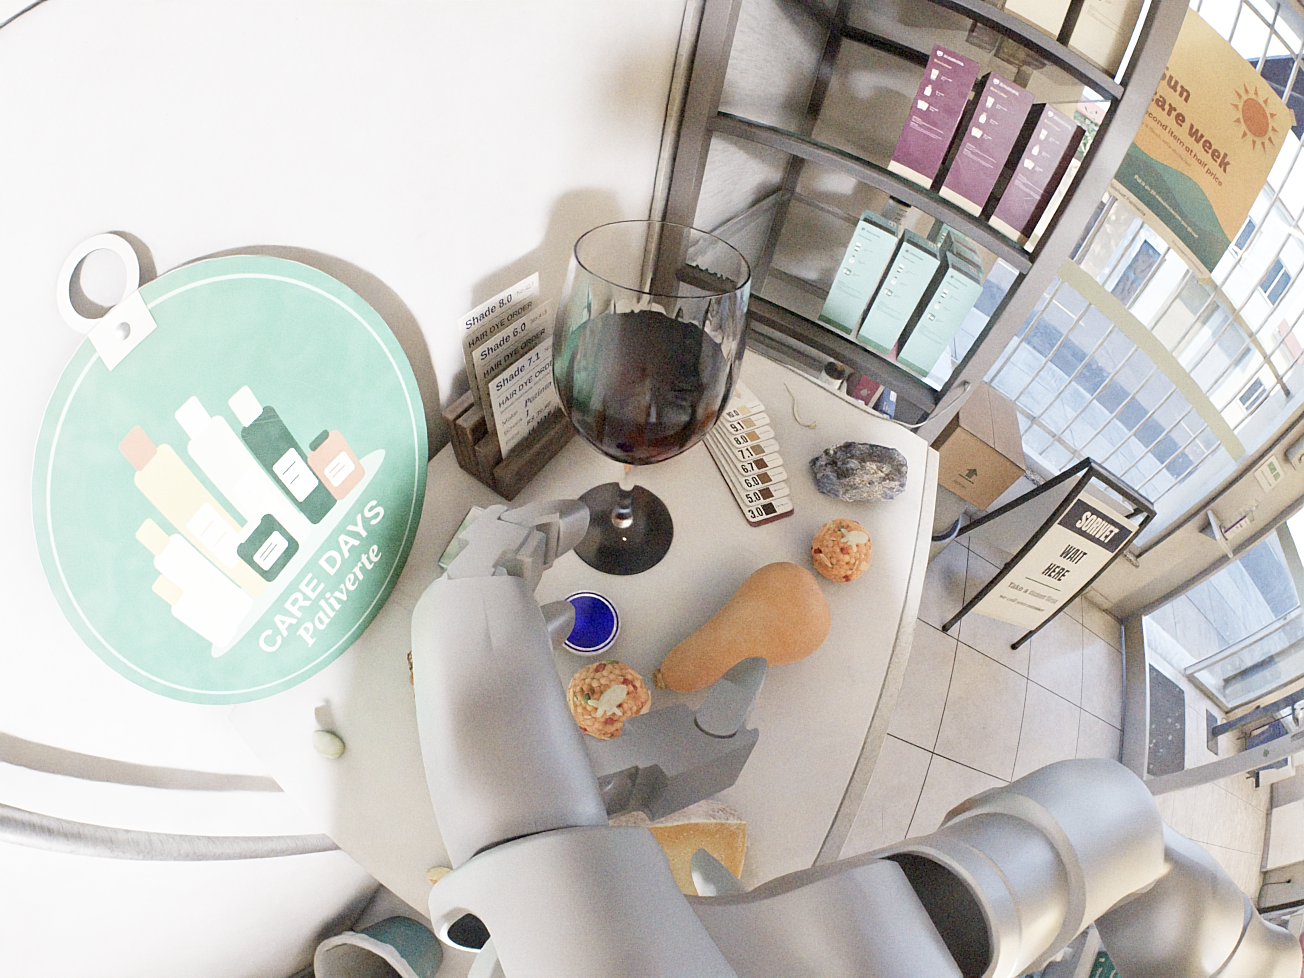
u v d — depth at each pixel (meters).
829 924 0.053
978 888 0.055
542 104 0.248
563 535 0.190
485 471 0.325
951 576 1.392
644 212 0.491
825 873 0.066
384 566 0.272
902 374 0.533
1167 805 0.808
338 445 0.216
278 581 0.195
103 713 0.102
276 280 0.147
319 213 0.162
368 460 0.239
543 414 0.344
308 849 0.264
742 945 0.052
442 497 0.335
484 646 0.099
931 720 1.094
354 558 0.247
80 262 0.052
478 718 0.084
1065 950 0.375
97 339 0.072
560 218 0.363
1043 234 0.297
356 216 0.186
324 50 0.096
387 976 0.480
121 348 0.084
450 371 0.349
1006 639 1.272
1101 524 0.844
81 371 0.068
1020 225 0.318
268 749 0.200
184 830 0.161
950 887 0.067
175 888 0.131
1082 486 0.800
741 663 0.162
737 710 0.133
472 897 0.053
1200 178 0.316
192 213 0.095
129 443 0.100
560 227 0.371
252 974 0.213
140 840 0.088
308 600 0.218
